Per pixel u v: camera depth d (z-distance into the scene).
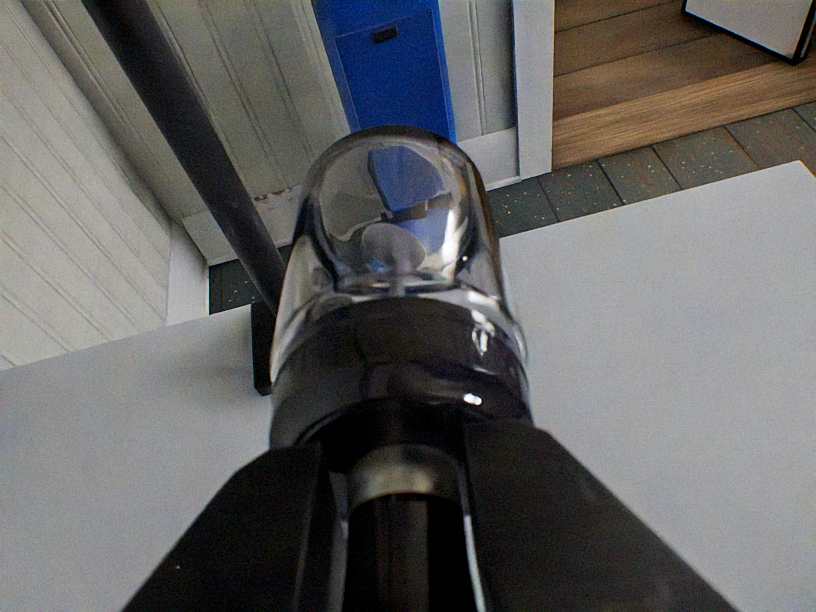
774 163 1.432
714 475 0.270
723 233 0.346
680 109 1.586
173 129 0.218
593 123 1.610
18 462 0.336
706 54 1.710
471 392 0.109
